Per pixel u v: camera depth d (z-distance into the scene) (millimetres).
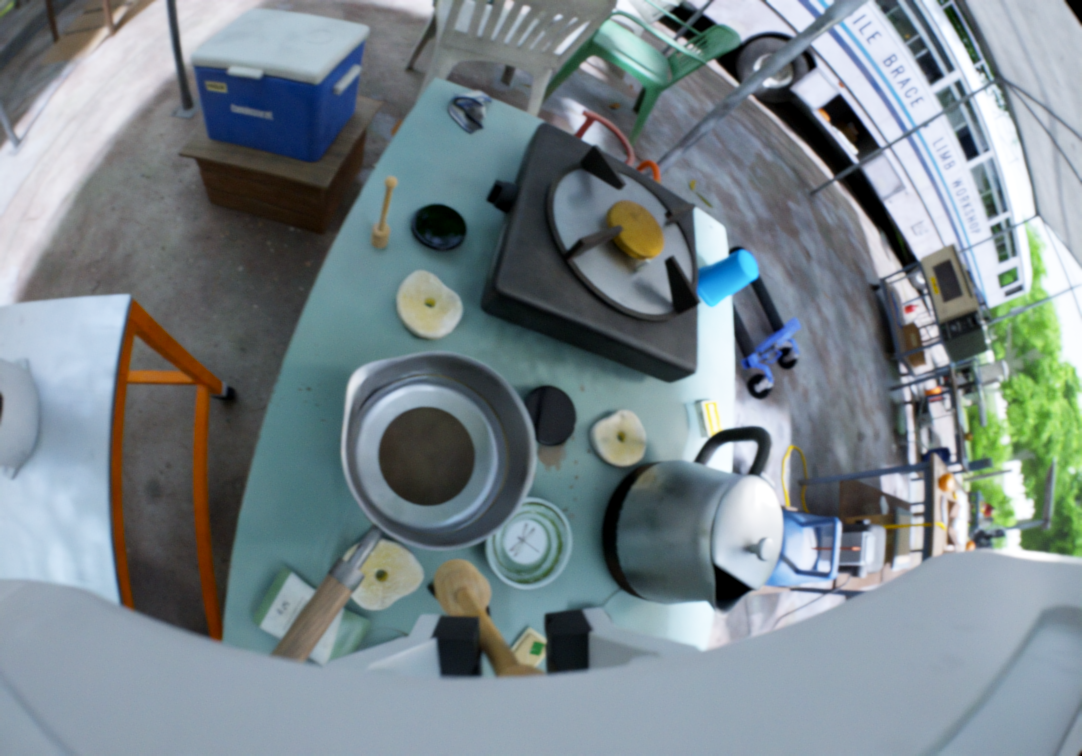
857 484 1655
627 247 446
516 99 1636
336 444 362
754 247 2161
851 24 1883
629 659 65
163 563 730
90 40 618
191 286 922
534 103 1308
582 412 481
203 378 715
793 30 2292
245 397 945
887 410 2760
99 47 690
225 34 523
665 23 2952
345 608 326
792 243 2467
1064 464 5049
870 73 2265
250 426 936
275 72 585
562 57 1109
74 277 710
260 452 328
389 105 1345
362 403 342
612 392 506
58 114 608
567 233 436
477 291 461
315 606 239
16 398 223
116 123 802
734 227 2113
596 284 434
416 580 351
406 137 472
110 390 347
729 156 2399
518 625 389
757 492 356
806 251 2551
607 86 1993
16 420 221
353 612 328
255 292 1011
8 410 203
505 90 1625
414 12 1557
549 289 411
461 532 349
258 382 970
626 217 450
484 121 533
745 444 1693
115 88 786
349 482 284
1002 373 4510
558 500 442
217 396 852
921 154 2747
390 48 1425
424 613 356
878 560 917
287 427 345
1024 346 7390
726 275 570
